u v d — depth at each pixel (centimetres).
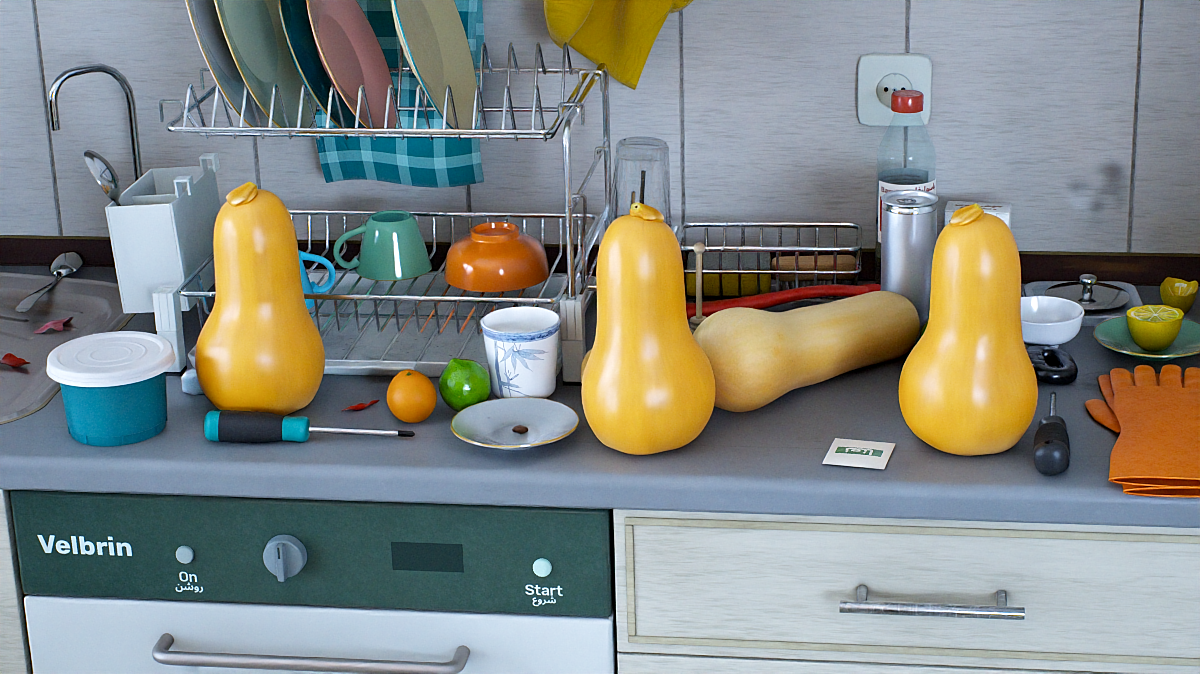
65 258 268.4
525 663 219.1
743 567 212.2
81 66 254.5
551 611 216.7
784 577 212.0
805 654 214.5
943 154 255.1
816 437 216.0
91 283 265.2
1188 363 231.4
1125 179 253.1
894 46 251.6
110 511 219.8
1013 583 208.9
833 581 211.4
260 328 219.3
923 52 251.4
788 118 256.2
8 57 267.0
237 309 219.7
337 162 259.2
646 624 215.8
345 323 235.7
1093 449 211.3
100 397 216.7
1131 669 210.2
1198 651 208.6
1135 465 203.4
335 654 221.8
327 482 213.1
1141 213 254.2
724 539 211.5
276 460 214.6
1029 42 249.3
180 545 220.0
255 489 214.4
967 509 204.8
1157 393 219.1
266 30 241.7
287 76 243.0
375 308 231.2
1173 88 248.8
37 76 267.3
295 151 266.0
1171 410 214.9
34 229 274.3
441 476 211.4
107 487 216.6
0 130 270.4
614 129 259.5
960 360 205.8
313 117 232.7
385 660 217.1
